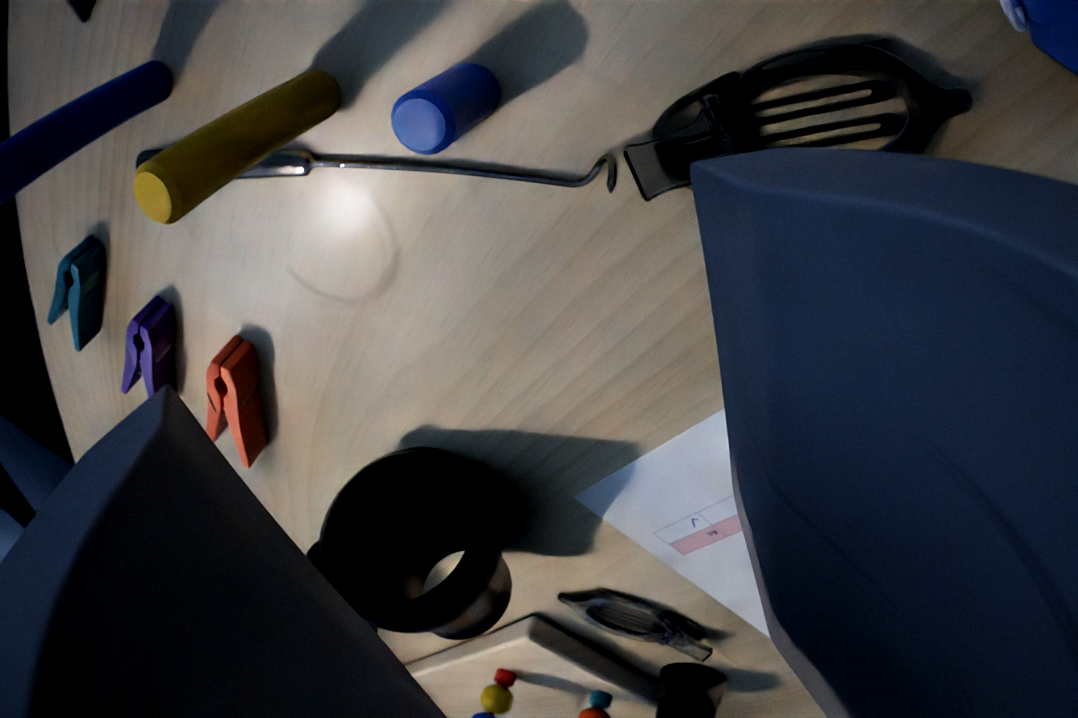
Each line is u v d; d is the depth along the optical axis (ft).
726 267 0.202
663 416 0.805
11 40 0.543
